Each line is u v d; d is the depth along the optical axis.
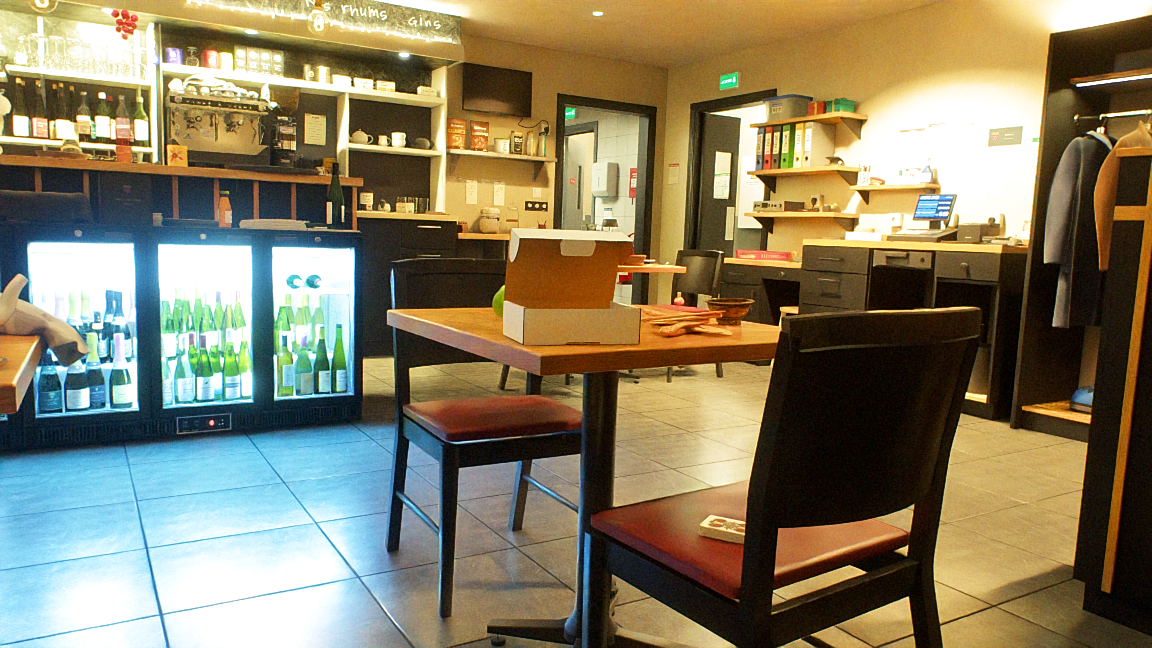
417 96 6.114
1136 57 4.028
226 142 5.236
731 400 4.766
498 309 1.678
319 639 1.858
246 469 3.109
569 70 7.068
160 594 2.052
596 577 1.397
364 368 5.389
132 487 2.857
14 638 1.815
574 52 7.069
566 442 2.094
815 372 1.053
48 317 1.353
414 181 6.466
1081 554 2.136
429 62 6.106
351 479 3.033
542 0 5.513
